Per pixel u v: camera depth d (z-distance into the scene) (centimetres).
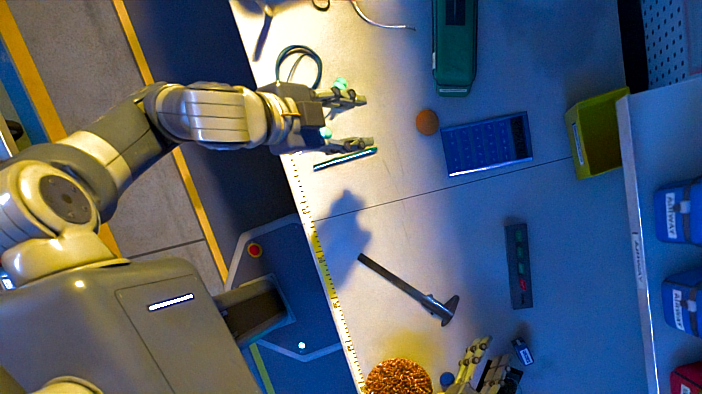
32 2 153.3
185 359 62.3
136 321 55.6
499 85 89.1
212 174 171.5
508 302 102.0
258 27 84.1
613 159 94.0
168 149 76.9
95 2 154.3
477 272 99.7
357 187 93.2
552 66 88.7
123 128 67.1
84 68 159.7
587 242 99.1
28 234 52.2
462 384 84.4
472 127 90.1
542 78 89.2
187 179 171.5
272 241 155.4
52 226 52.6
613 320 104.7
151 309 59.1
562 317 103.8
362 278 98.7
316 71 86.7
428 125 89.3
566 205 96.5
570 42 87.6
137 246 178.0
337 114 89.0
